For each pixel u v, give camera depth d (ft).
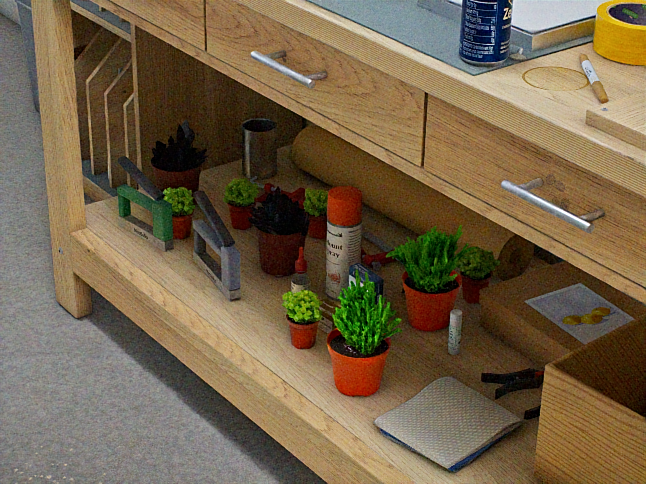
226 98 10.170
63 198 9.039
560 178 5.305
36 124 12.222
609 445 6.483
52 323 9.371
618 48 5.555
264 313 8.272
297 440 7.474
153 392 8.689
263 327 8.136
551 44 5.699
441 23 5.920
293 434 7.490
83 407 8.536
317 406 7.459
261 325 8.155
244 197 9.028
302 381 7.657
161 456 8.124
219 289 8.496
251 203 9.162
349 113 6.274
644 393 7.334
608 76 5.452
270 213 8.484
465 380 7.694
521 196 5.292
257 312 8.281
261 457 8.133
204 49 7.126
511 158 5.495
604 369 6.975
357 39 5.854
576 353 6.753
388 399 7.522
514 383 7.584
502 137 5.503
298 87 6.540
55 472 7.977
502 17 5.395
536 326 7.750
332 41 5.999
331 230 8.220
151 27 7.496
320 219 8.996
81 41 10.865
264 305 8.352
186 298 8.407
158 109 9.838
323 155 9.606
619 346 6.986
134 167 8.934
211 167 10.336
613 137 4.945
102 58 10.716
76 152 8.898
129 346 9.141
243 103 10.285
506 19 5.413
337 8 6.064
